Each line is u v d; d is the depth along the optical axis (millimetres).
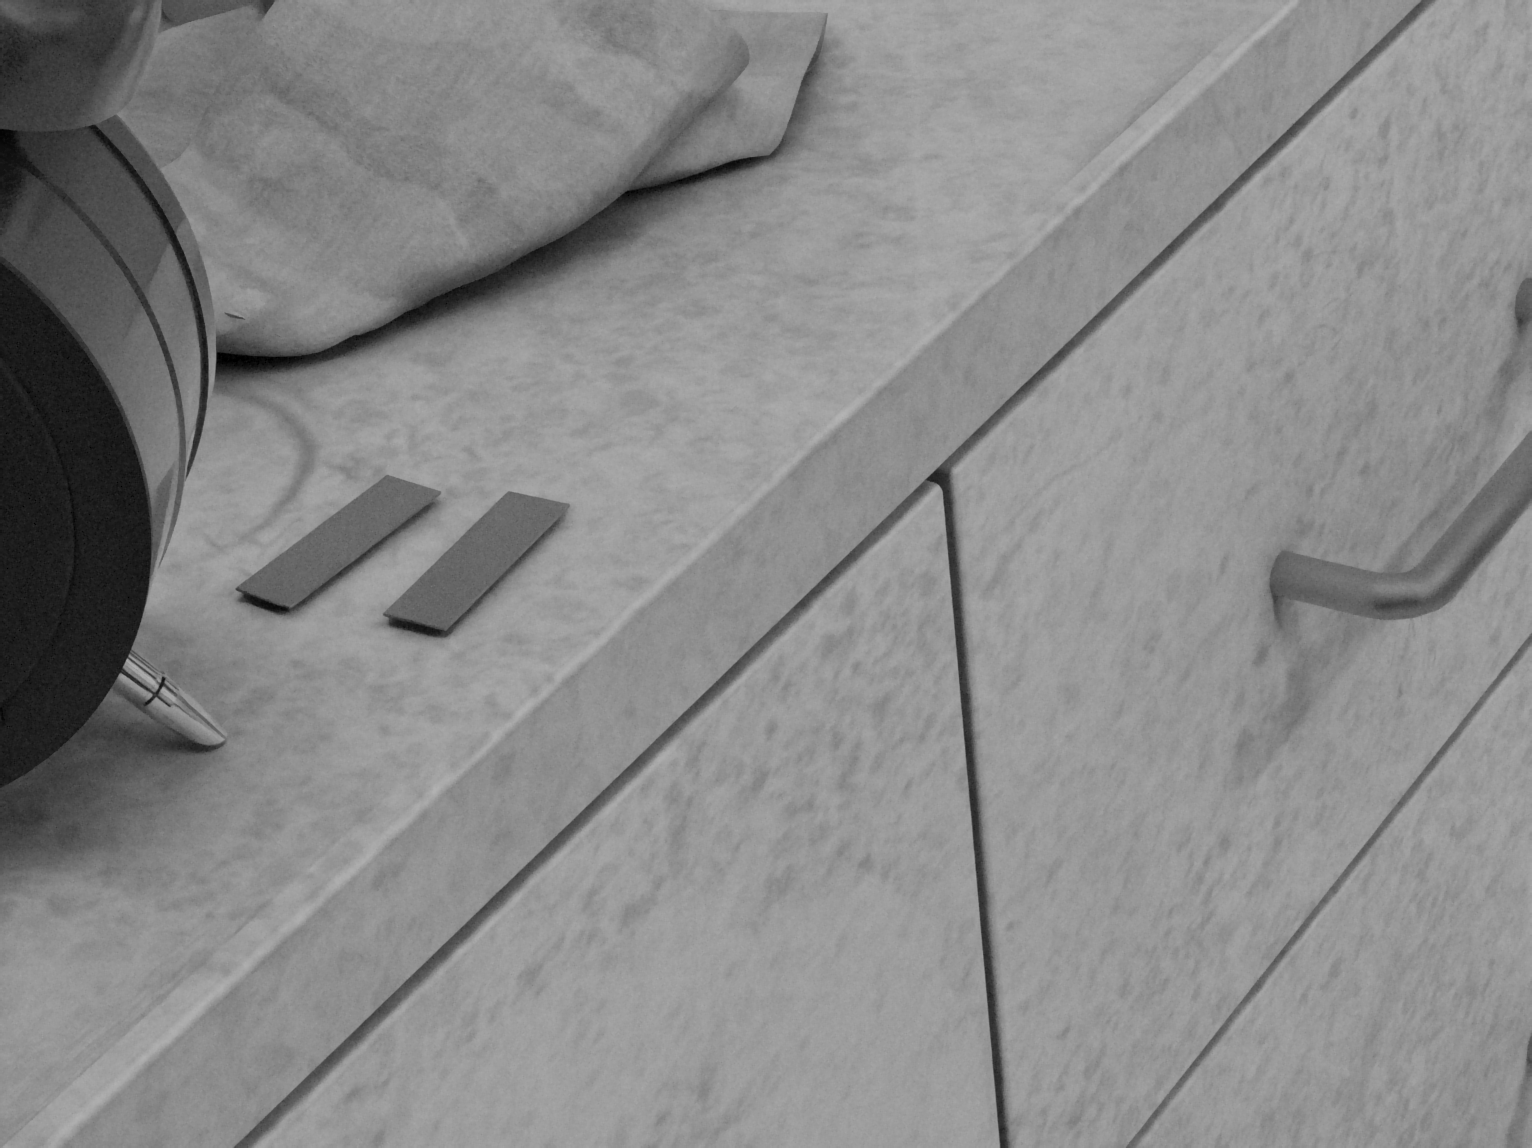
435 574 670
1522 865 1012
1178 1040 861
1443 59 885
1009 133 786
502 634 656
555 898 652
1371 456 890
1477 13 896
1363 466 888
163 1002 584
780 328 731
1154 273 791
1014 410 753
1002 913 783
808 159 789
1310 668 883
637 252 765
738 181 785
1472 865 984
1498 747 984
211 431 729
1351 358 872
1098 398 778
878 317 730
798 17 832
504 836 637
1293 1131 921
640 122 763
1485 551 857
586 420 713
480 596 667
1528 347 955
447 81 769
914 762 743
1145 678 817
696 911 689
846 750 722
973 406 738
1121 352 783
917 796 746
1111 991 829
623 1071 679
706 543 673
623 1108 681
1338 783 907
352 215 755
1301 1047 916
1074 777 798
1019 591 765
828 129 799
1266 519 851
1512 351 947
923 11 840
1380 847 934
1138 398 792
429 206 751
